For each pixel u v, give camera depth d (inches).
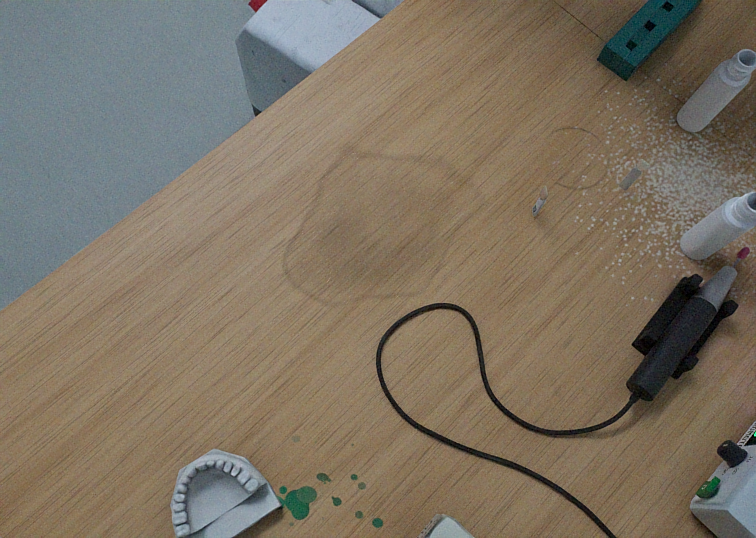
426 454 19.95
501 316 21.51
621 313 21.75
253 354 20.68
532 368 20.99
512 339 21.27
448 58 24.72
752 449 18.98
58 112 58.44
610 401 20.78
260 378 20.45
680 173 23.59
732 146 24.05
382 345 20.85
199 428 19.87
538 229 22.60
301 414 20.15
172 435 19.77
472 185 23.03
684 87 24.79
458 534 17.63
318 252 21.92
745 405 20.96
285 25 44.77
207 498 18.74
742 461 18.88
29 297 20.93
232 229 22.03
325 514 19.26
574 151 23.68
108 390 20.11
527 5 25.69
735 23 25.86
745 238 22.87
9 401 19.87
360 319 21.23
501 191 23.01
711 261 22.53
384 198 22.69
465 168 23.24
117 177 56.71
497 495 19.68
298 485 19.48
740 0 26.23
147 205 22.16
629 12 25.81
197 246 21.77
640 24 24.57
